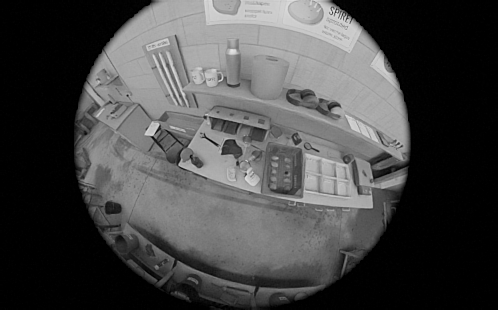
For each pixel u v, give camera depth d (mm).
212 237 1141
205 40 471
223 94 557
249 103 848
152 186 1438
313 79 511
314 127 830
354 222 1112
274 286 717
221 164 818
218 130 940
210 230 1194
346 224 1126
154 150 1807
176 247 988
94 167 1380
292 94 595
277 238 1149
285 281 751
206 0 256
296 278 758
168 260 714
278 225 1253
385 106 362
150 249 727
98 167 1408
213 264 918
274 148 823
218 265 915
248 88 597
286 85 616
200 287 536
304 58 431
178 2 250
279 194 600
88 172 1263
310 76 504
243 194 1500
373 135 468
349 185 676
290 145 868
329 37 282
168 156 1553
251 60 541
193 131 1063
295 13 252
